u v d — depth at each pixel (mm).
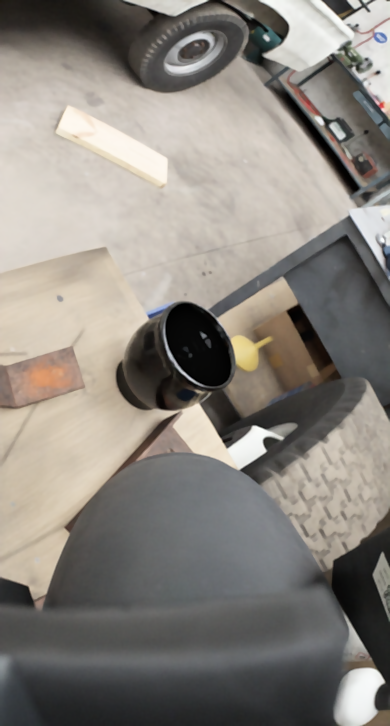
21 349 412
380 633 79
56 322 452
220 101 3191
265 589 91
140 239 1862
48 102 1821
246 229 2502
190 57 2395
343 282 1259
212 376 468
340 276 1258
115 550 102
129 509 115
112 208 1822
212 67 2536
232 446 989
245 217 2557
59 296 466
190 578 91
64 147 1773
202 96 3005
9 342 406
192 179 2347
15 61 1779
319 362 2052
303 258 1257
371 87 4233
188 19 1939
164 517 109
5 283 426
